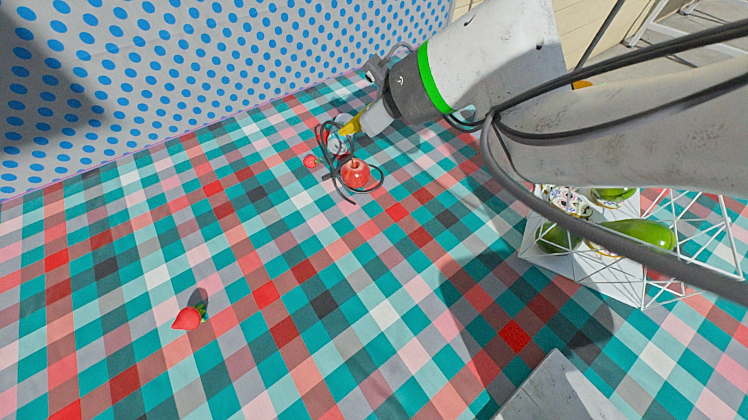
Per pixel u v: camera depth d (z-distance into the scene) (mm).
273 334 499
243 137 817
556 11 1657
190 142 806
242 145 797
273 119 867
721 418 425
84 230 631
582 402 426
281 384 454
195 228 633
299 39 843
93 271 573
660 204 664
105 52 611
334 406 437
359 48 991
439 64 326
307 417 429
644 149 192
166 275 567
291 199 680
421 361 473
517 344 487
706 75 167
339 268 573
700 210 652
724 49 2203
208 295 542
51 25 540
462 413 430
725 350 479
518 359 473
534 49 277
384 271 568
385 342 490
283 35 808
